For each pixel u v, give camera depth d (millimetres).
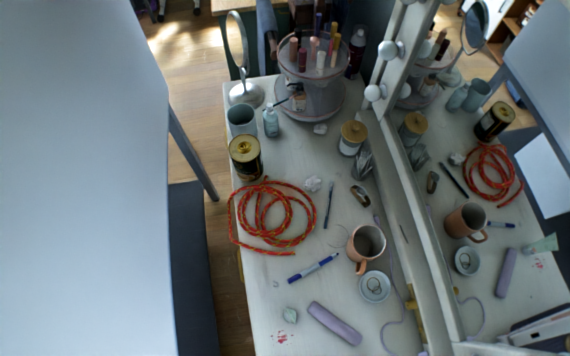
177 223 1303
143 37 655
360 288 676
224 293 1387
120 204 456
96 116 412
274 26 961
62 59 330
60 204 301
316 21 731
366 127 789
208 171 1673
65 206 310
